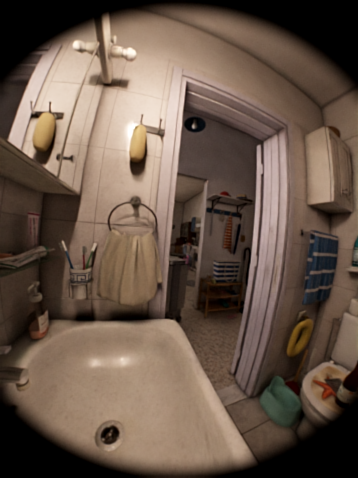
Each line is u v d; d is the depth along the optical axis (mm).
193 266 5109
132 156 471
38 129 197
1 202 265
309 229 854
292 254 807
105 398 300
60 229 461
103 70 383
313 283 765
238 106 675
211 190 2205
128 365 410
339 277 857
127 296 454
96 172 486
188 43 555
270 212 870
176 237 8190
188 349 396
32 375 242
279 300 784
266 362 803
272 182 855
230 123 817
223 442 161
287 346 813
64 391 277
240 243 2414
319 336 914
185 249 5855
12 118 138
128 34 465
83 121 360
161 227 557
